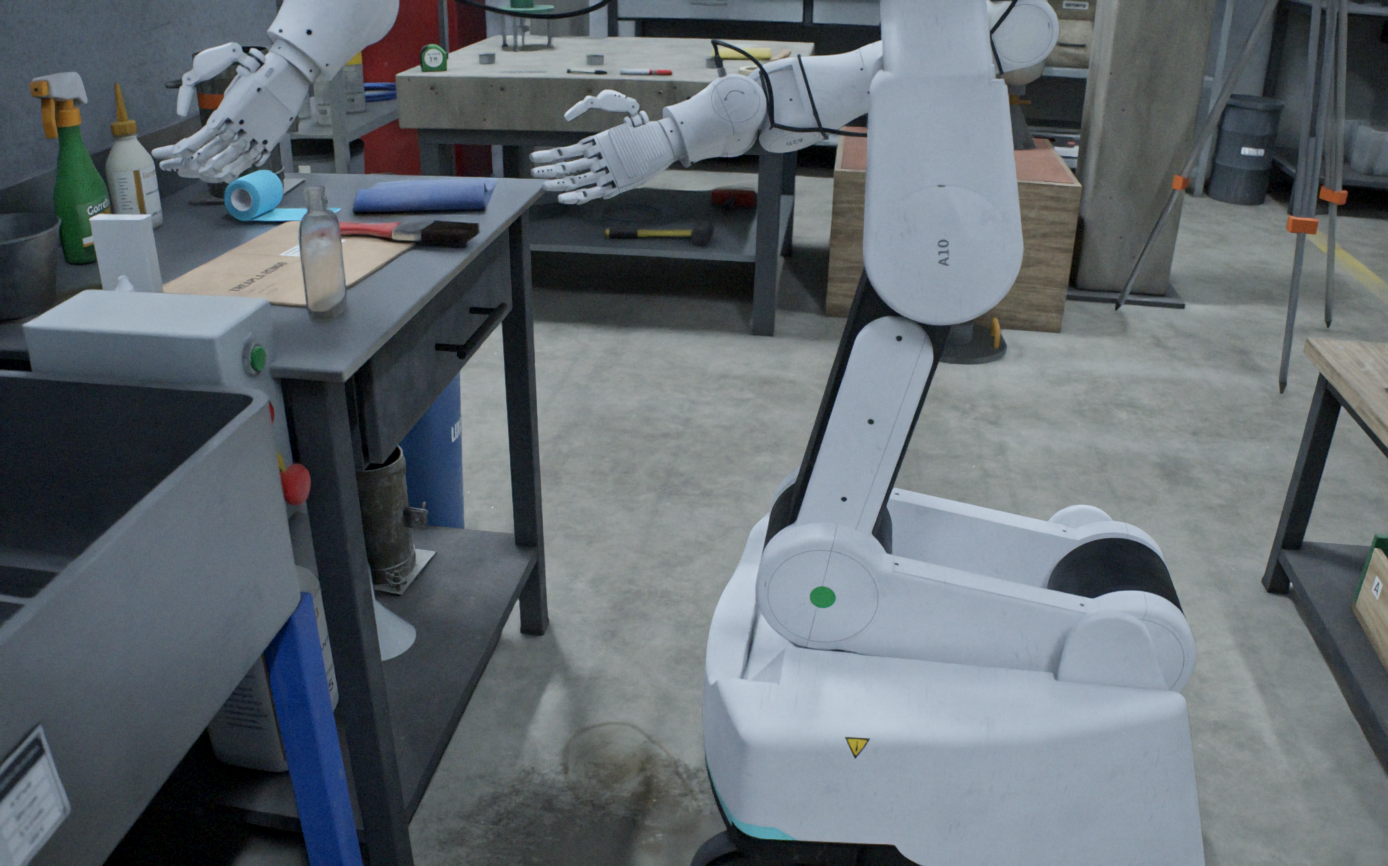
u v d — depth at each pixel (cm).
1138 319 344.6
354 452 119.2
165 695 78.2
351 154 335.0
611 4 475.4
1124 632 121.7
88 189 128.7
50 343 95.7
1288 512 201.8
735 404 283.9
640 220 351.0
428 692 154.4
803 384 295.5
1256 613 202.7
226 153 110.7
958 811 120.6
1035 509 237.7
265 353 99.5
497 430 269.6
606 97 136.1
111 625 71.4
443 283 125.4
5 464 99.8
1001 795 119.9
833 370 128.6
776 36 536.1
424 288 122.0
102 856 71.2
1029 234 320.6
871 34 528.6
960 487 246.2
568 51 345.0
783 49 353.8
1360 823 154.4
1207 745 170.6
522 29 348.6
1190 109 331.6
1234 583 211.9
